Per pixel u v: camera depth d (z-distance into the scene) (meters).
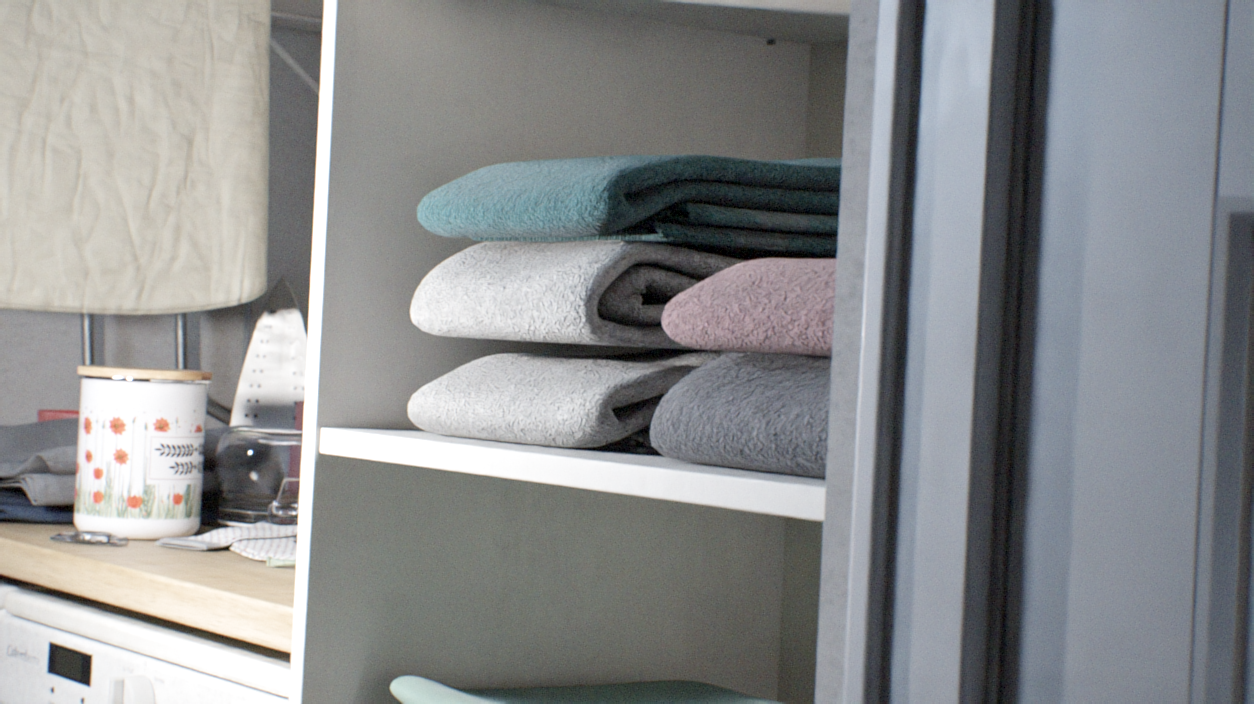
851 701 1.109
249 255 2.628
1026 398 1.061
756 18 1.838
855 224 1.156
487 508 1.807
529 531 1.830
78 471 2.335
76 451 2.419
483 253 1.689
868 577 1.104
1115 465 1.018
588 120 1.851
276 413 2.845
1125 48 1.024
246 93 2.626
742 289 1.430
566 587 1.852
